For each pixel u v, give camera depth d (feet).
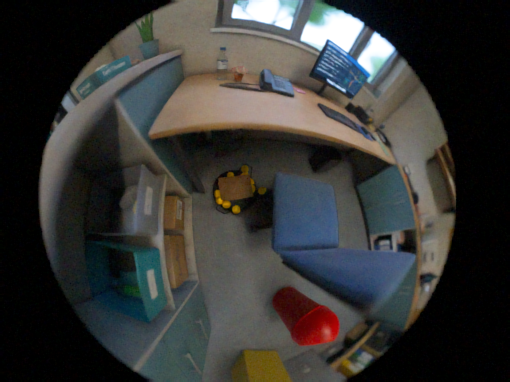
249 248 2.915
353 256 0.911
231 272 2.629
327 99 2.166
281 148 4.276
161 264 1.138
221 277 2.543
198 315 1.455
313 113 1.474
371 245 3.186
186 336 0.776
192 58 1.205
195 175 2.250
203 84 1.382
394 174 2.163
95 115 0.231
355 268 0.547
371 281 0.324
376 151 1.757
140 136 0.830
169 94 1.237
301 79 1.931
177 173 1.974
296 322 1.240
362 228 3.709
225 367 1.161
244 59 1.464
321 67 1.180
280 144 4.350
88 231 0.625
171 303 0.961
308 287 2.681
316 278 0.681
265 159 3.951
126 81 0.333
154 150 1.154
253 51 1.279
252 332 1.983
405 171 1.883
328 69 1.176
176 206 2.193
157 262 1.065
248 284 2.569
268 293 2.530
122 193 1.305
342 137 1.400
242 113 1.128
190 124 0.971
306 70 1.647
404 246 1.960
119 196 1.276
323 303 2.480
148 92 0.734
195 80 1.456
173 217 2.067
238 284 2.537
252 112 1.162
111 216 1.136
